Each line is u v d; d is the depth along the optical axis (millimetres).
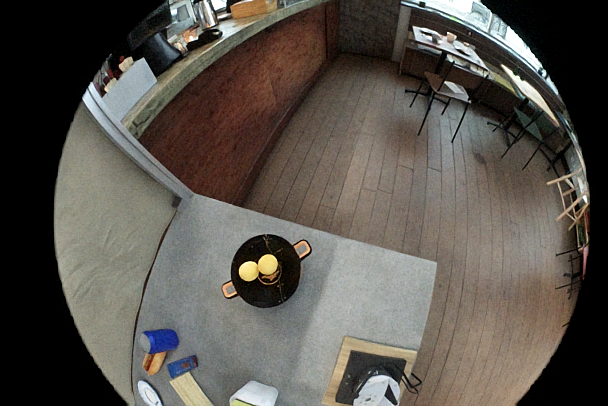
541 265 1055
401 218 1295
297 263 432
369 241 1245
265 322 441
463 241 1207
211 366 391
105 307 303
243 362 400
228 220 550
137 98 459
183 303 458
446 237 1226
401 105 1761
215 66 680
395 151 1518
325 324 436
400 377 342
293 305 456
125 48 292
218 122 893
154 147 580
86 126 177
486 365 841
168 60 508
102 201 294
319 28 1488
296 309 453
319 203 1361
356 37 2013
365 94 1837
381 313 440
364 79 1967
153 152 583
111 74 292
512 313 958
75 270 204
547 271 1021
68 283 164
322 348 414
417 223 1276
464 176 1412
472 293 1064
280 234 528
